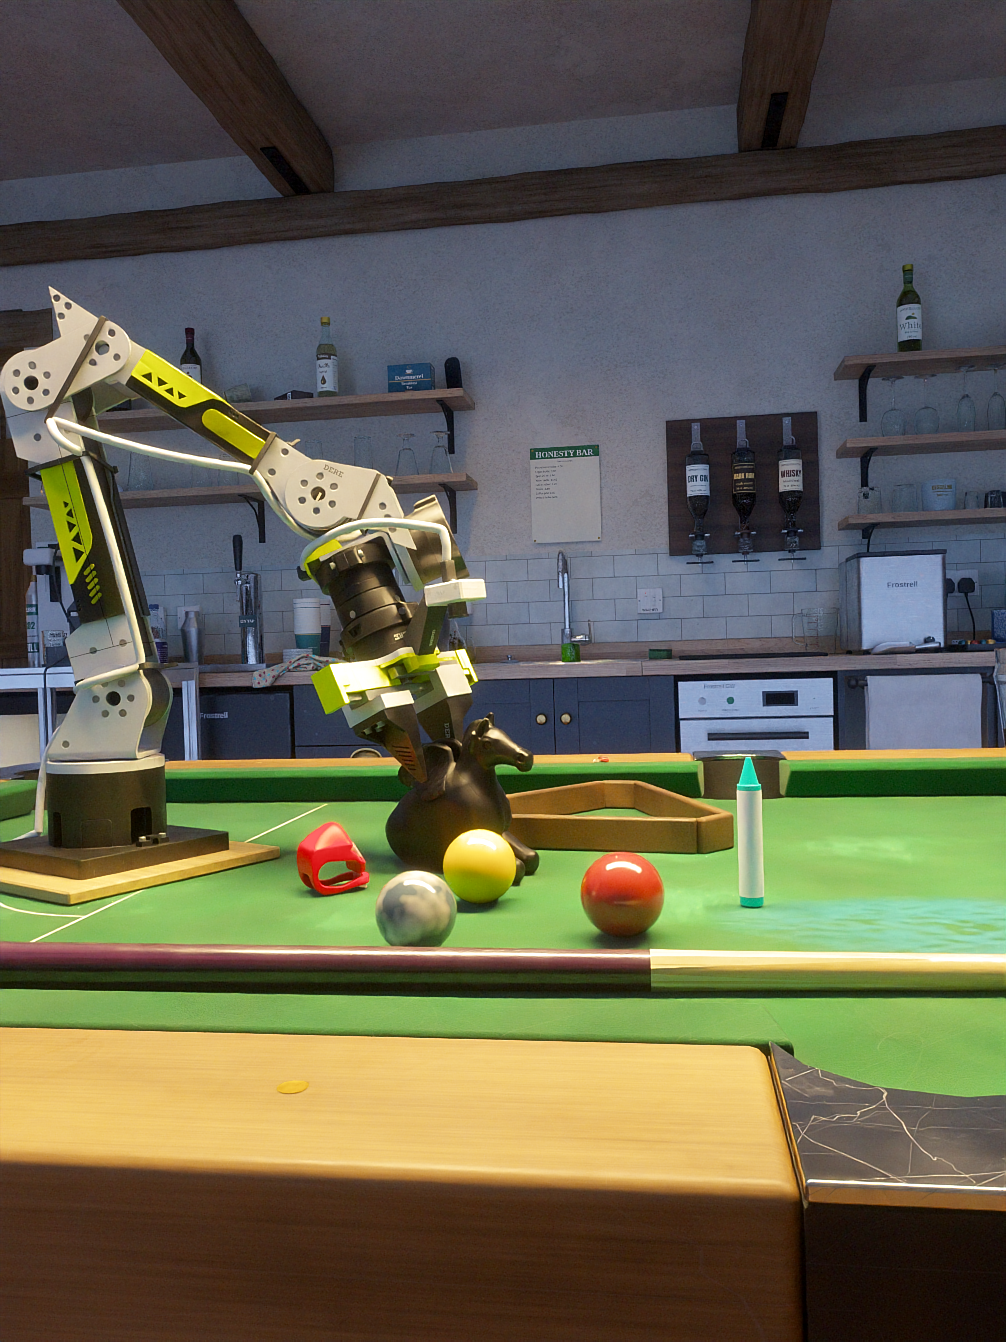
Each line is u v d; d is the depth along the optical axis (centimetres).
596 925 63.2
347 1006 40.9
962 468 353.7
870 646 312.0
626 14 308.5
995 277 350.7
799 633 362.1
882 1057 44.6
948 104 351.5
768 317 361.8
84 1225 29.1
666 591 368.4
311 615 358.9
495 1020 38.9
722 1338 26.6
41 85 336.8
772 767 125.3
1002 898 71.0
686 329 365.9
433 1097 32.3
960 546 353.7
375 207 374.2
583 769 121.7
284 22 307.3
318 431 386.4
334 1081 33.7
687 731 312.1
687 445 364.3
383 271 381.3
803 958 52.9
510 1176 27.5
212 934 67.9
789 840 94.0
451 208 370.3
